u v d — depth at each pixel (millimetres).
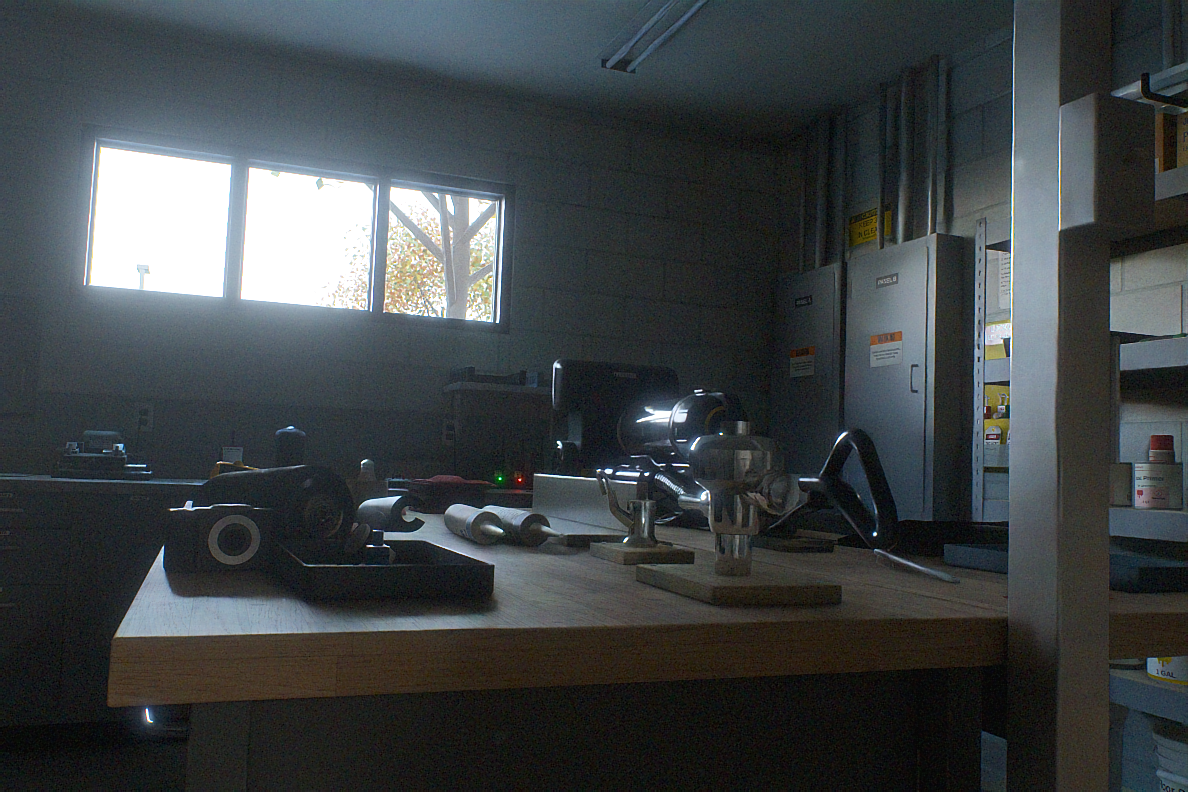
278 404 4067
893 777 913
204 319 3978
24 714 3171
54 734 3269
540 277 4510
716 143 4884
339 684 682
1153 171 842
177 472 3883
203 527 992
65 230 3811
